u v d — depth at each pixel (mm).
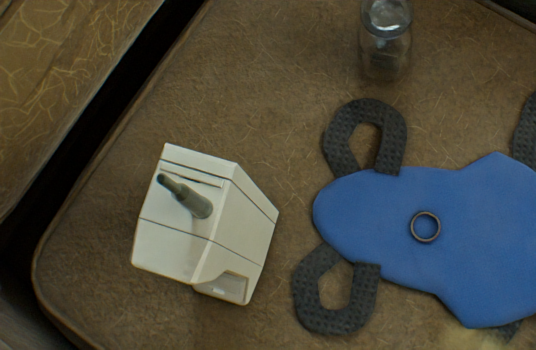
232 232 457
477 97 647
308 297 586
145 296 586
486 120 639
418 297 586
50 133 563
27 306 717
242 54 667
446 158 626
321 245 600
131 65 812
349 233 598
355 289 583
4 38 510
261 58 666
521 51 654
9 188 550
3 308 651
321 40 671
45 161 606
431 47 663
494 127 637
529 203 601
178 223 414
